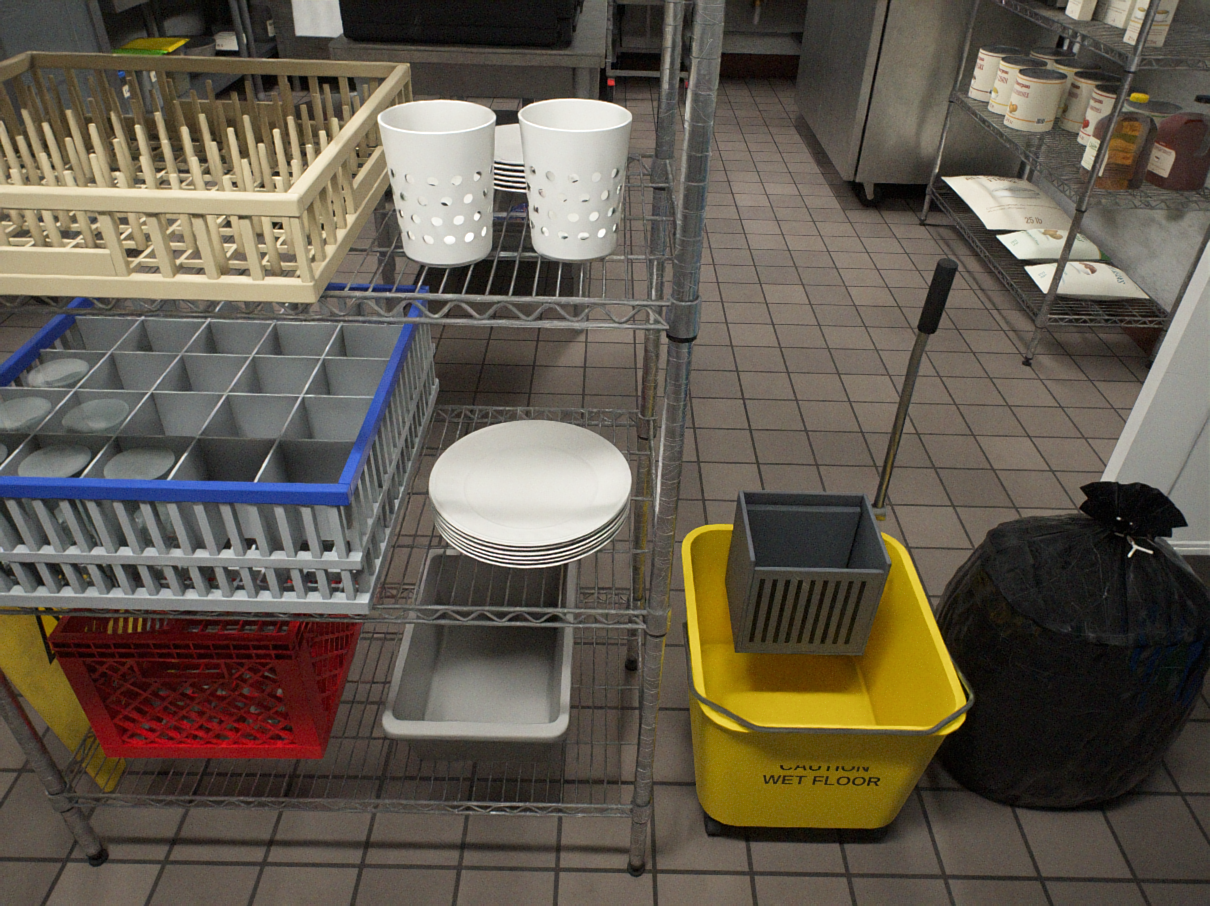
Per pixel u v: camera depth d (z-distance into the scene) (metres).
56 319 1.208
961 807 1.539
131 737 1.319
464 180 0.815
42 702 1.408
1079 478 2.333
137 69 1.136
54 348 1.202
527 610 1.063
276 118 1.084
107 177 0.976
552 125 0.890
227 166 1.071
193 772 1.552
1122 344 2.953
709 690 1.629
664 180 1.176
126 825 1.468
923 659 1.399
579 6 2.783
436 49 2.356
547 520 1.128
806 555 1.535
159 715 1.281
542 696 1.460
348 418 1.110
